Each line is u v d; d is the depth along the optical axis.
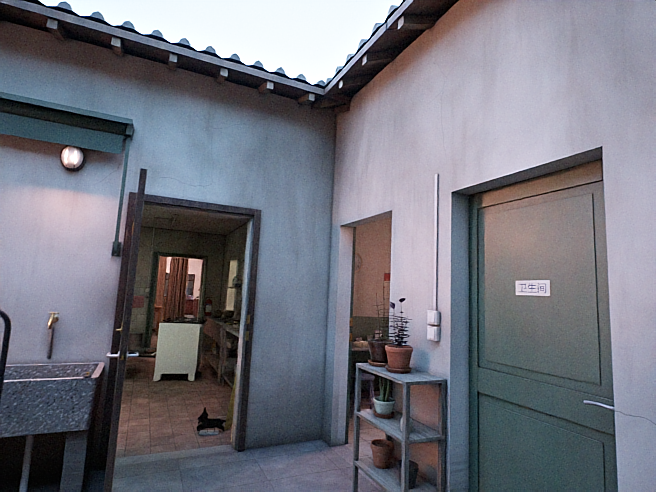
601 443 1.672
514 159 2.034
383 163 3.214
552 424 1.880
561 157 1.798
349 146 3.821
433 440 2.229
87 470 2.724
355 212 3.575
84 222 3.069
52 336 2.892
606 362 1.690
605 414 1.664
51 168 3.008
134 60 3.346
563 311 1.880
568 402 1.810
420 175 2.747
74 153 3.013
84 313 3.011
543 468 1.893
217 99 3.628
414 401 2.569
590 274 1.782
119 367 2.173
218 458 3.220
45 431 2.385
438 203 2.544
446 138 2.535
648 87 1.501
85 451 2.495
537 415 1.954
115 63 3.278
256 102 3.793
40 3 2.955
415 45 2.960
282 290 3.724
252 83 3.770
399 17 2.676
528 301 2.056
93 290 3.051
